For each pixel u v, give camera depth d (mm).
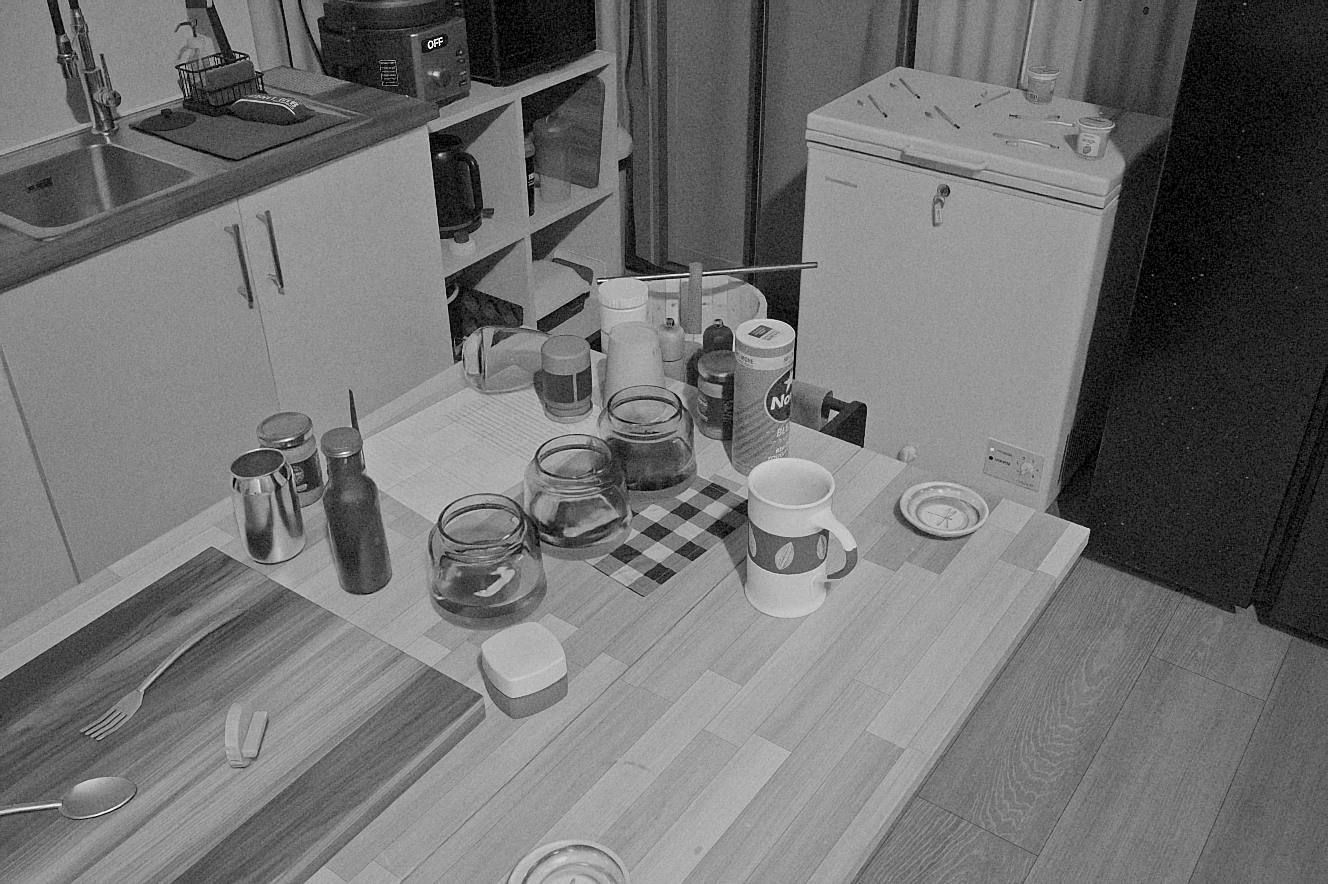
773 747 1087
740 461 1430
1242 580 2477
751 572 1230
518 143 3081
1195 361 2330
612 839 1005
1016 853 2075
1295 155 2060
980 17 2969
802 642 1201
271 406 2538
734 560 1309
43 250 2006
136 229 2123
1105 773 2220
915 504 1372
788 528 1170
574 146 3419
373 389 2770
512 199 3184
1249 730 2303
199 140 2435
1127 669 2444
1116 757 2252
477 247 3114
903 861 2064
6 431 2069
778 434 1403
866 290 2863
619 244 3577
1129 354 2405
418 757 1047
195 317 2313
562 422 1534
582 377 1507
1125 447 2502
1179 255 2257
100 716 1081
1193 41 2075
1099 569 2707
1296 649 2487
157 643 1161
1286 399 2257
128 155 2410
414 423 1540
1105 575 2690
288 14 2864
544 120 3265
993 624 1220
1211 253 2220
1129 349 2400
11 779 1020
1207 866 2047
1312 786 2187
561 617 1235
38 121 2434
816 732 1102
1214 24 2043
